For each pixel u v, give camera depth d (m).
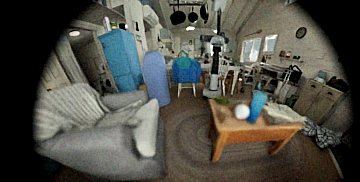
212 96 1.661
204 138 1.099
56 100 0.306
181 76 1.783
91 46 2.141
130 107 0.856
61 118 0.314
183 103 1.846
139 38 1.419
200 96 2.128
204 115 1.481
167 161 0.866
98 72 2.919
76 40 1.460
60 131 0.306
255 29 2.599
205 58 4.637
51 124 0.266
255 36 2.743
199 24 3.593
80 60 2.344
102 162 0.429
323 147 0.765
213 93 1.621
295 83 1.722
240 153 0.914
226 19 3.002
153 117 0.720
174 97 2.111
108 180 0.615
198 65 1.652
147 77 1.361
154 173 0.672
